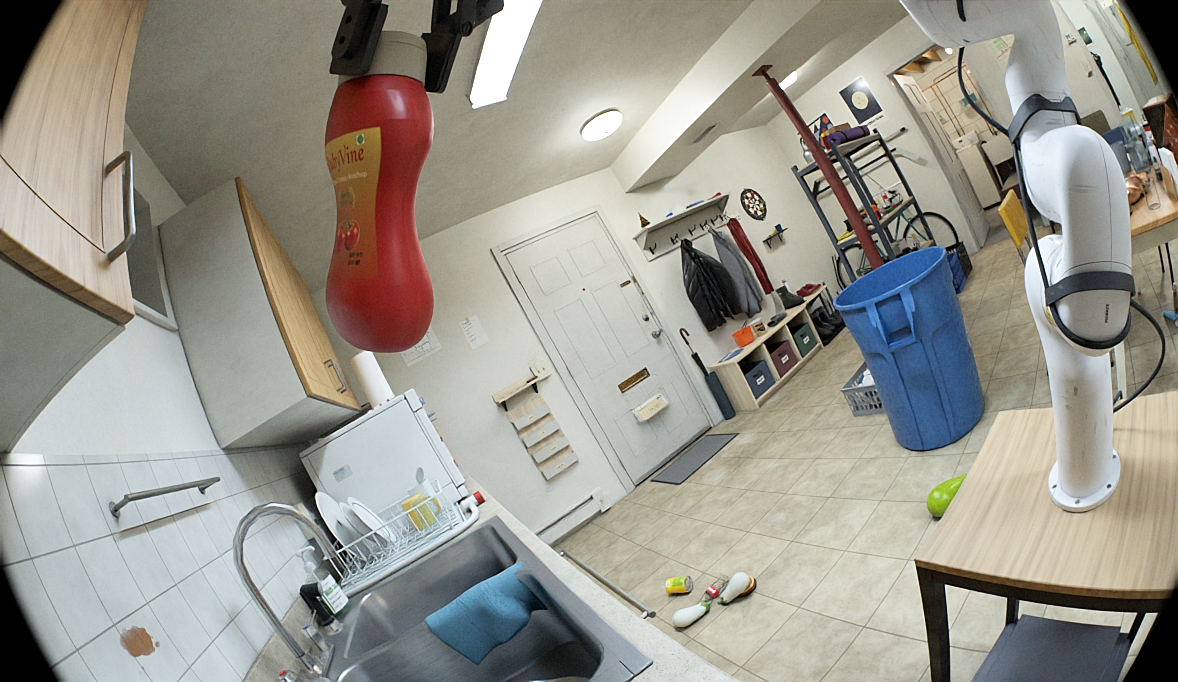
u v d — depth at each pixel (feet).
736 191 14.388
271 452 3.977
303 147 4.582
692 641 4.653
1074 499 0.841
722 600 5.010
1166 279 2.105
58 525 0.551
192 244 2.870
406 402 4.861
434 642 2.016
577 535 9.942
